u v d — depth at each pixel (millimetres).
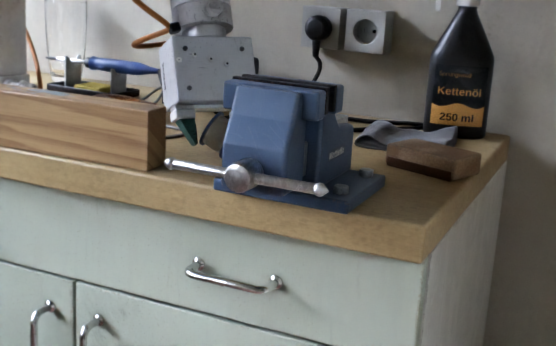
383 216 770
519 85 1192
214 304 890
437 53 1140
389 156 970
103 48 1497
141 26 1452
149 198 874
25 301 1013
